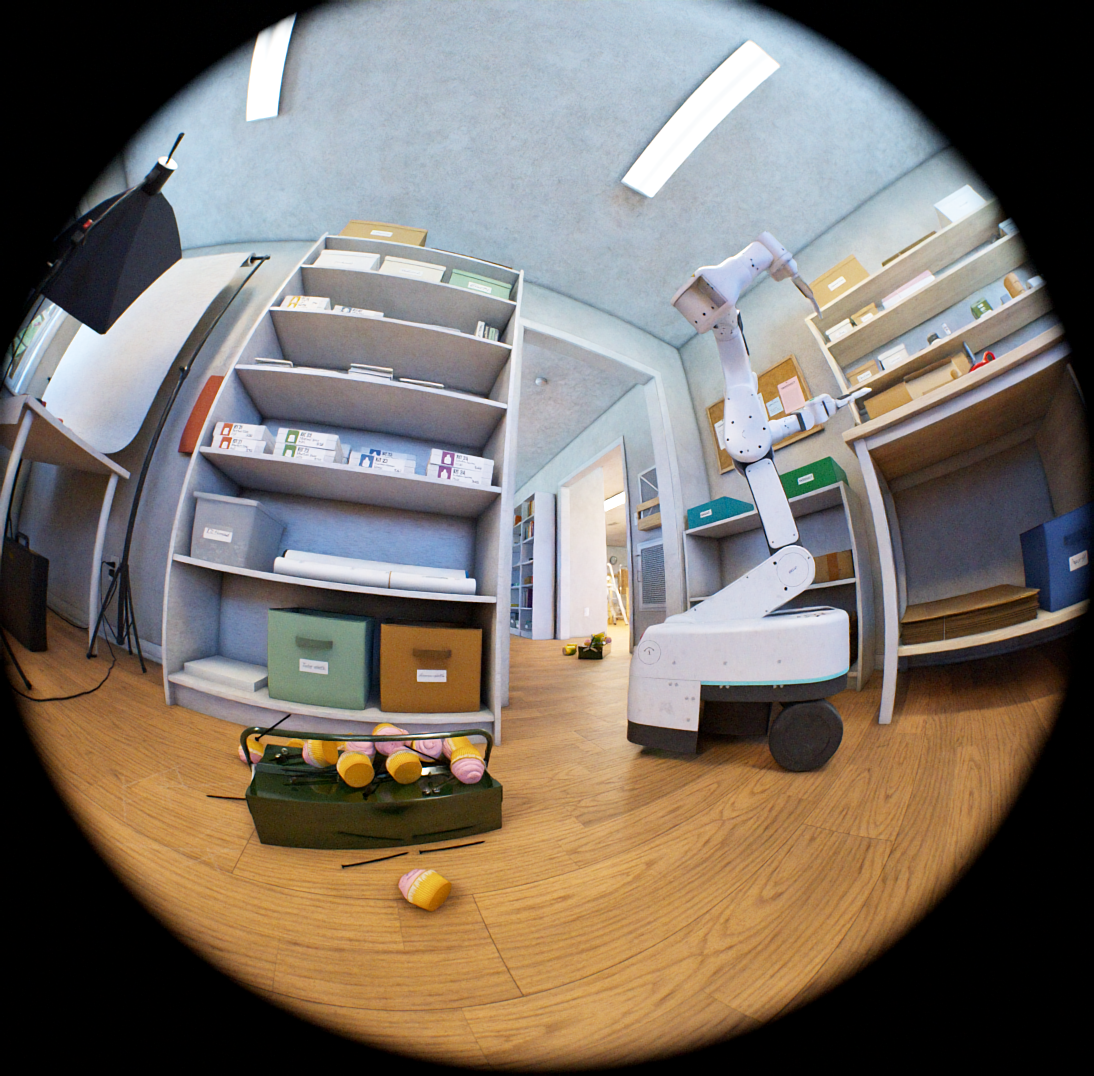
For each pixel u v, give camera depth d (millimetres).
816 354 1289
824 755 392
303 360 1097
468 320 1336
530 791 544
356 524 1104
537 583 3990
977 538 470
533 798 515
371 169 936
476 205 1302
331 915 120
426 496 1042
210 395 881
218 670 577
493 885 252
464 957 112
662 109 631
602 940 144
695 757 637
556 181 1159
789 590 672
